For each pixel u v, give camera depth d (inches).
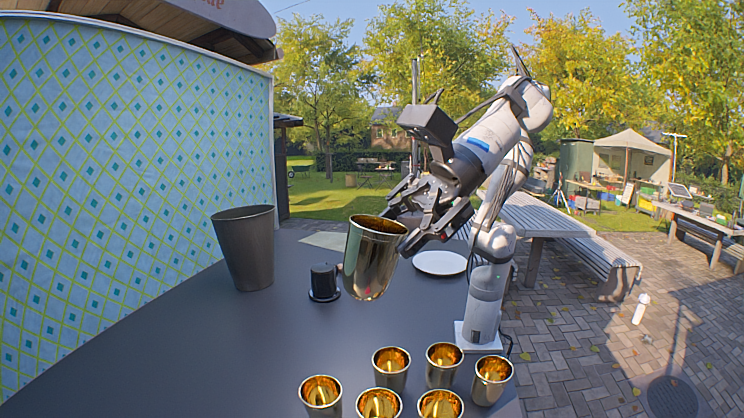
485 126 13.73
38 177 11.02
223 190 45.84
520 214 93.14
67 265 15.03
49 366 8.43
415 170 155.16
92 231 19.26
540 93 14.20
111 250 22.14
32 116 8.80
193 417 13.39
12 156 6.88
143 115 26.04
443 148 12.85
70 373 10.09
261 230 34.60
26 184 9.33
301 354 23.62
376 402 16.09
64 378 8.94
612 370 43.12
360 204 246.73
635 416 26.64
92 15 18.96
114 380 13.07
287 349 24.14
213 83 39.31
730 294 41.32
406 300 34.40
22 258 8.44
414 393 19.05
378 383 18.28
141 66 23.49
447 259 46.72
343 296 35.37
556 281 95.55
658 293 68.40
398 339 26.51
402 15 689.02
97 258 19.77
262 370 20.69
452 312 31.14
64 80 12.08
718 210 197.28
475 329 23.71
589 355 51.45
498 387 15.56
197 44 40.93
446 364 20.80
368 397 15.73
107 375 13.12
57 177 13.81
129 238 25.30
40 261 11.07
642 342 47.76
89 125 17.53
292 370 21.27
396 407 15.28
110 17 23.44
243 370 20.22
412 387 19.76
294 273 41.76
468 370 21.24
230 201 48.09
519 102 13.84
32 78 7.25
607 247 83.28
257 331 26.45
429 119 11.02
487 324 23.20
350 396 18.75
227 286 35.75
